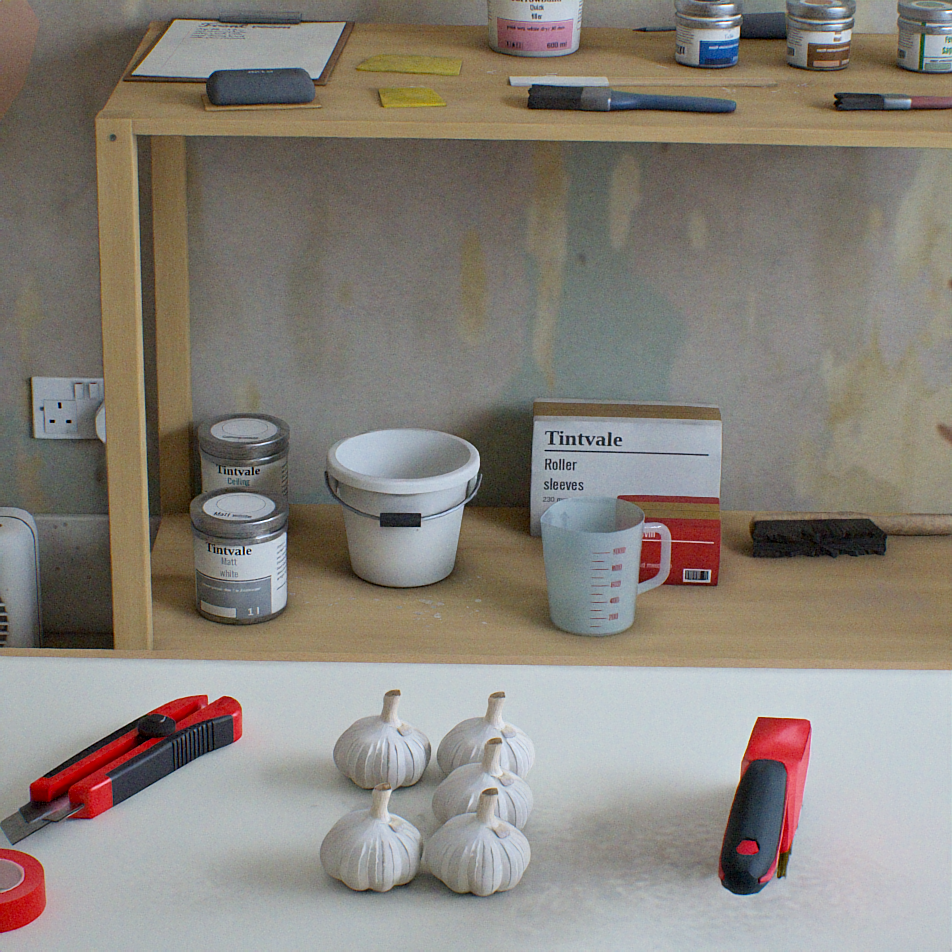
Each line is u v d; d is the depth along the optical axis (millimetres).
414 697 1737
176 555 3294
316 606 3159
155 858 1536
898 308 3388
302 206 3338
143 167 3319
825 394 3432
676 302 3385
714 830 1578
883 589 3231
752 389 3429
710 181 3326
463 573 3257
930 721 1715
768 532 3308
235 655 1792
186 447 3390
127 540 2938
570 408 3349
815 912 1491
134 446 2896
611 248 3359
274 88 2802
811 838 1570
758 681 1768
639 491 3340
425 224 3347
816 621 3142
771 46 3140
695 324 3396
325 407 3439
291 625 3108
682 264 3367
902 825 1585
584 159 3316
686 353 3411
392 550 3182
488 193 3332
